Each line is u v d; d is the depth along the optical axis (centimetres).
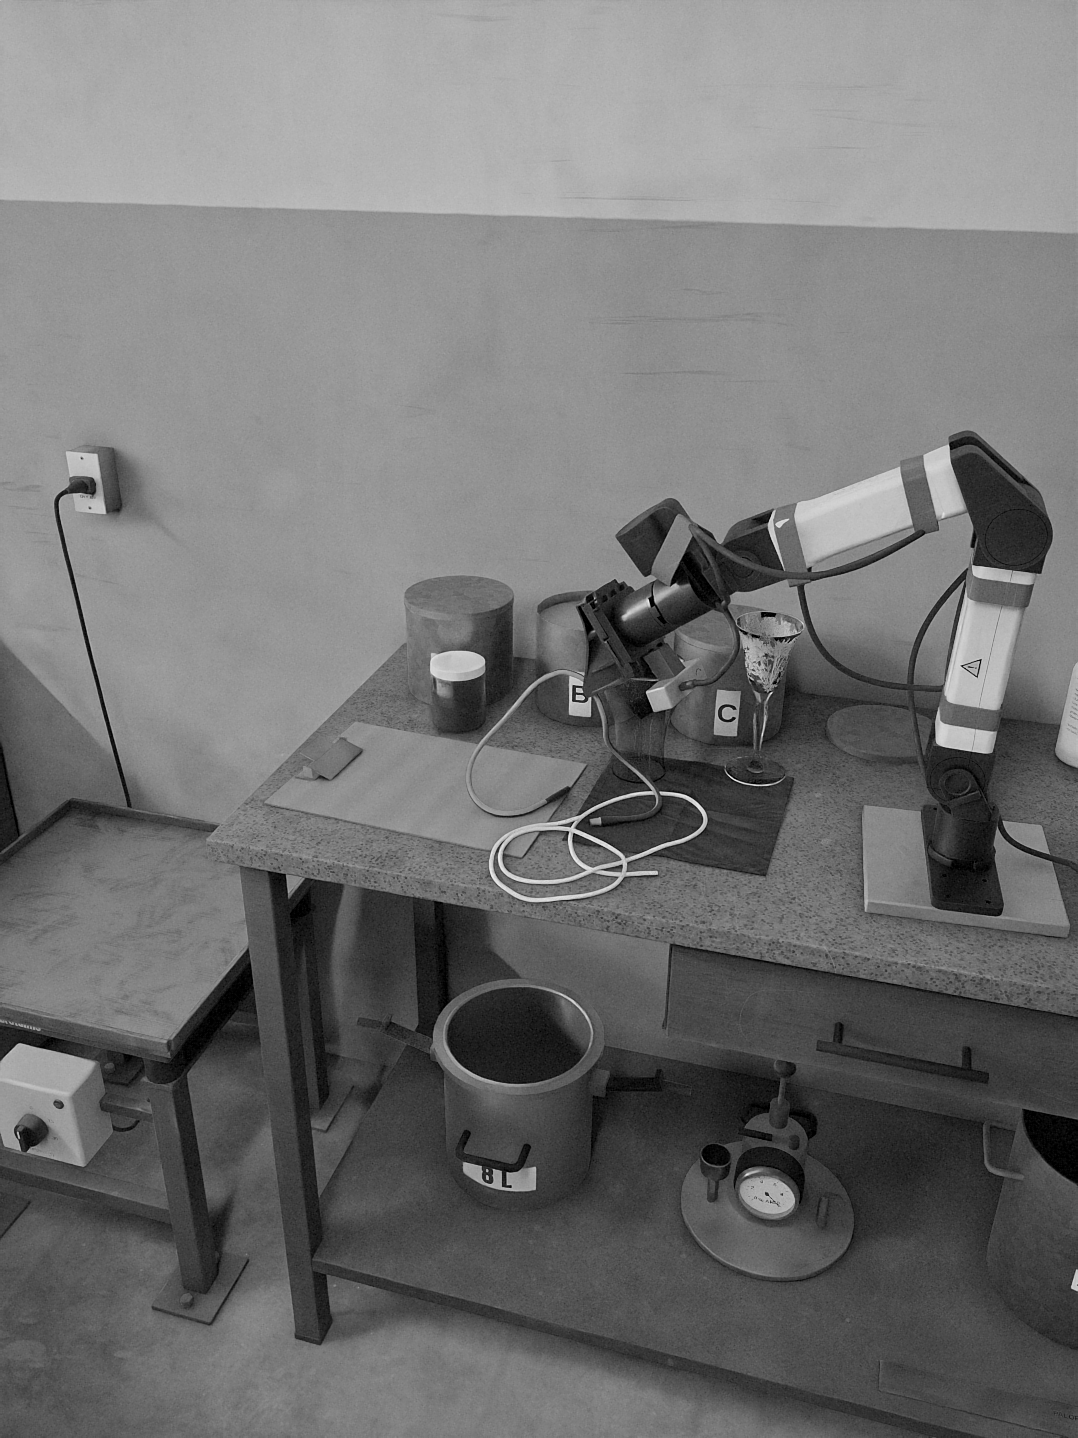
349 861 134.6
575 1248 173.1
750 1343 159.9
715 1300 165.7
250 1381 173.9
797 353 155.4
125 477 191.7
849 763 155.7
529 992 187.9
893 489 115.3
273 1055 155.1
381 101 156.6
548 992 186.8
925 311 149.1
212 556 193.5
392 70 154.6
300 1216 167.5
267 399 179.1
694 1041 134.9
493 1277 168.7
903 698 171.1
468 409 171.0
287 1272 190.3
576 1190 182.4
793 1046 131.4
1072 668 162.7
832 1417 169.8
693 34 143.4
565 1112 173.4
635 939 202.3
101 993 169.7
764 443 161.4
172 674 205.8
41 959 176.3
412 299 166.5
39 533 201.1
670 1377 175.0
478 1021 187.9
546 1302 165.2
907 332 150.7
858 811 145.0
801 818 143.5
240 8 156.6
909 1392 153.6
